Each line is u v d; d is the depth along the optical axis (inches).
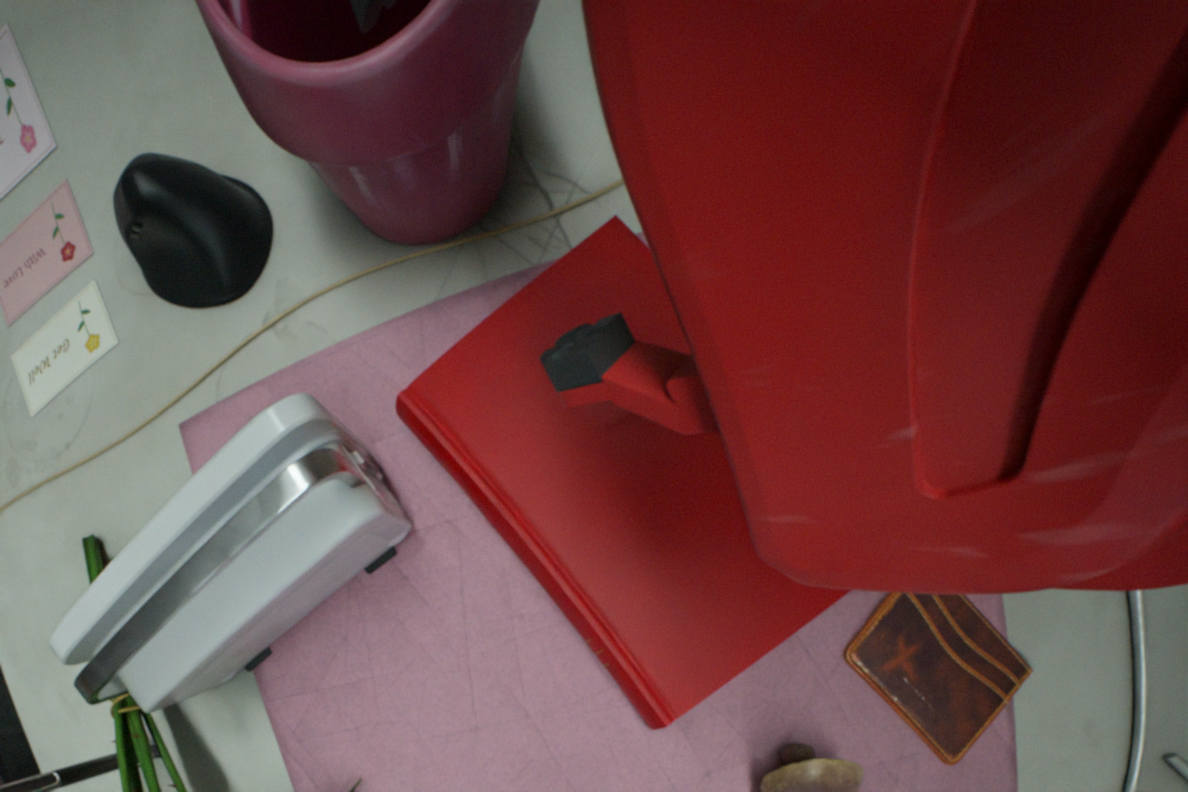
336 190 8.44
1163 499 2.31
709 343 3.28
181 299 11.28
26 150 11.13
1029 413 2.41
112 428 12.69
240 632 9.68
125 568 8.22
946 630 9.71
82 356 12.30
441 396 9.69
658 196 2.62
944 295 2.27
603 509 9.65
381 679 12.91
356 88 5.81
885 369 2.65
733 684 11.27
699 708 11.55
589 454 9.44
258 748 14.06
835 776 9.67
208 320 11.48
